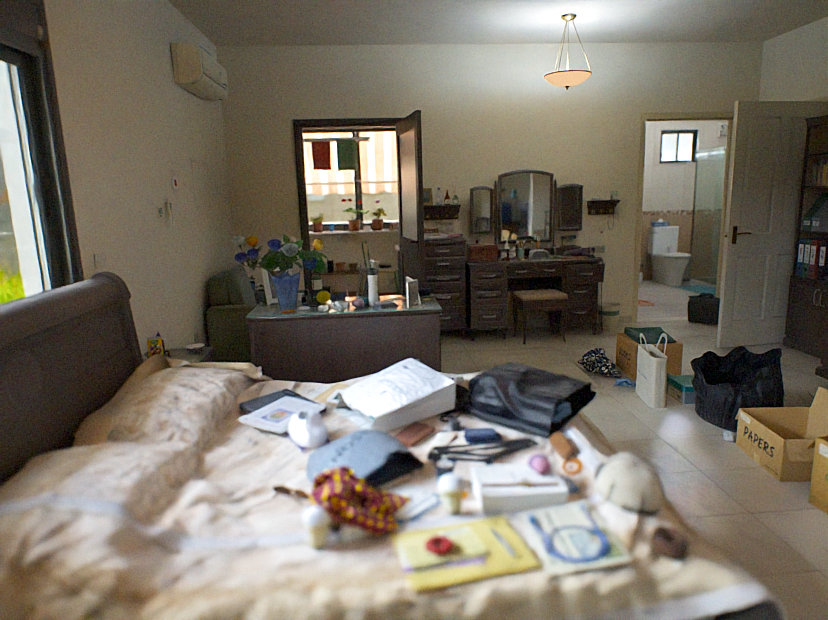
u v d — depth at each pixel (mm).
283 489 1853
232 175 5629
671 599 1414
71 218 2658
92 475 1659
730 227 4946
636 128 5867
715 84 5848
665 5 4556
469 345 5521
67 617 1321
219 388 2505
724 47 5784
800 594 2061
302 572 1477
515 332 5780
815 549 2312
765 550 2313
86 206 2821
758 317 5199
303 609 1356
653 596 1414
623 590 1407
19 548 1375
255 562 1519
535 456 1833
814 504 2617
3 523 1449
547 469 1805
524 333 5494
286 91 5522
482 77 5647
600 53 5695
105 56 3098
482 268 5549
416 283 3414
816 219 4819
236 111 5519
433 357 3404
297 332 3306
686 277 8848
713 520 2531
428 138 5716
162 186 3858
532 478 1805
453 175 5806
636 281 6170
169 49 4114
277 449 2201
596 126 5830
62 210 2604
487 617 1375
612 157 5904
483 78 5649
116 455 1808
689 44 5750
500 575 1443
